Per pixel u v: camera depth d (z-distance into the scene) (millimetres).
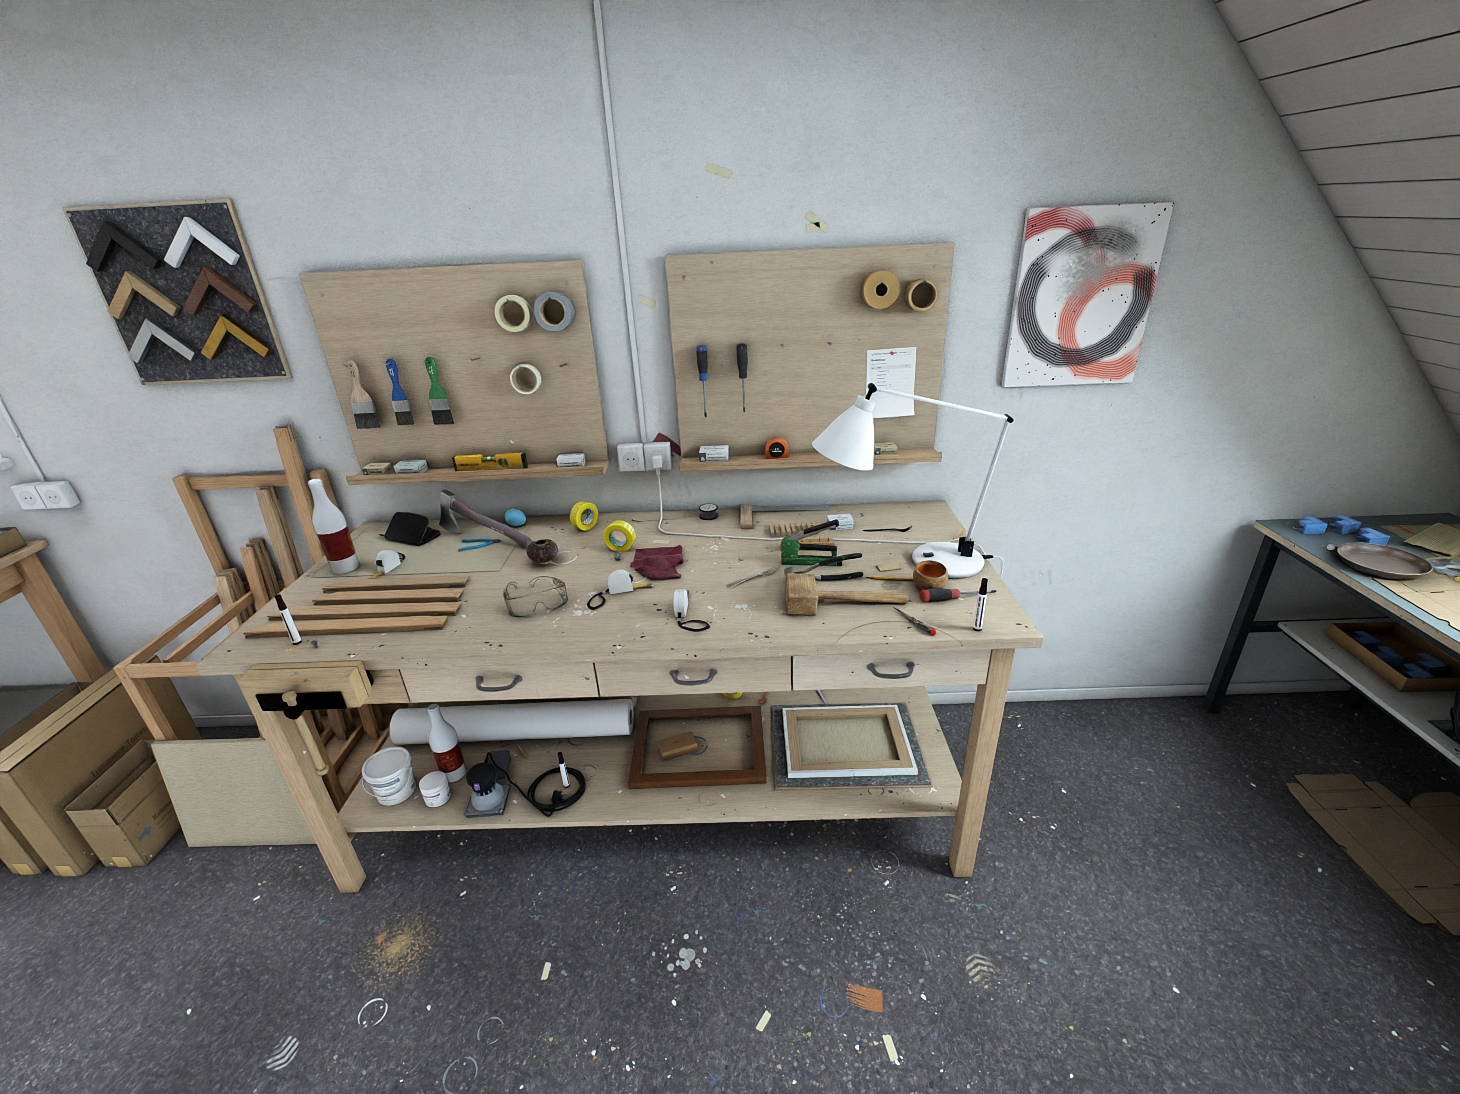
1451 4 1191
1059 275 1886
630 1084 1524
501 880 2012
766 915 1877
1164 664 2546
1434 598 1745
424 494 2225
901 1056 1551
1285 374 2034
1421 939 1734
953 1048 1561
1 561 2153
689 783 2021
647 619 1644
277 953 1836
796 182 1798
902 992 1678
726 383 2020
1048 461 2167
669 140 1754
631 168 1784
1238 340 1987
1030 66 1677
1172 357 2011
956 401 2076
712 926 1855
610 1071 1549
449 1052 1599
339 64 1678
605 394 2068
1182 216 1834
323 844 1893
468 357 1985
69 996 1751
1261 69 1653
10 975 1808
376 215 1837
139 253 1848
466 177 1794
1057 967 1715
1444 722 1859
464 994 1718
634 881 1991
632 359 2011
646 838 2126
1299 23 1470
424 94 1707
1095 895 1887
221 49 1663
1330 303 1938
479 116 1729
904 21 1636
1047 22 1636
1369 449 2145
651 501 2235
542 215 1837
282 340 1993
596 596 1754
